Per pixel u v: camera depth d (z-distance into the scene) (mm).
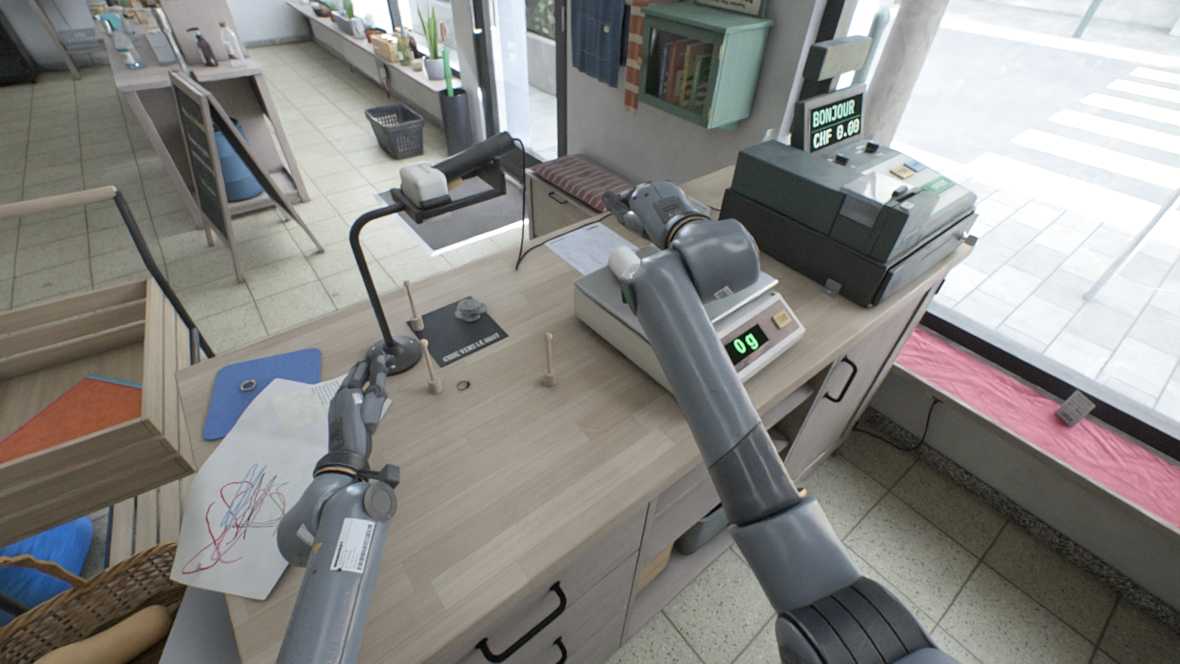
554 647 899
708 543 1484
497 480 708
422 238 2868
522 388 838
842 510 1682
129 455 962
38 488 907
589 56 2187
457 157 752
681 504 1110
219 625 747
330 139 3920
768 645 1376
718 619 1422
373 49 4136
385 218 3038
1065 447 1350
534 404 813
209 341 2206
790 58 1653
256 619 569
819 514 402
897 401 1837
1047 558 1578
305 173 3465
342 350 894
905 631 339
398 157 3644
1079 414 1378
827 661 334
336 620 452
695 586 1487
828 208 1001
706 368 444
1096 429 1398
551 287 1049
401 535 646
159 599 869
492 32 3252
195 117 2235
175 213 3017
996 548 1598
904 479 1778
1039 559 1575
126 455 959
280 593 590
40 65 4949
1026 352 1541
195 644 709
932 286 1275
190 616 727
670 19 1653
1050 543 1598
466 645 645
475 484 703
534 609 730
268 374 841
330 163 3595
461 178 822
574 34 2221
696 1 1797
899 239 927
